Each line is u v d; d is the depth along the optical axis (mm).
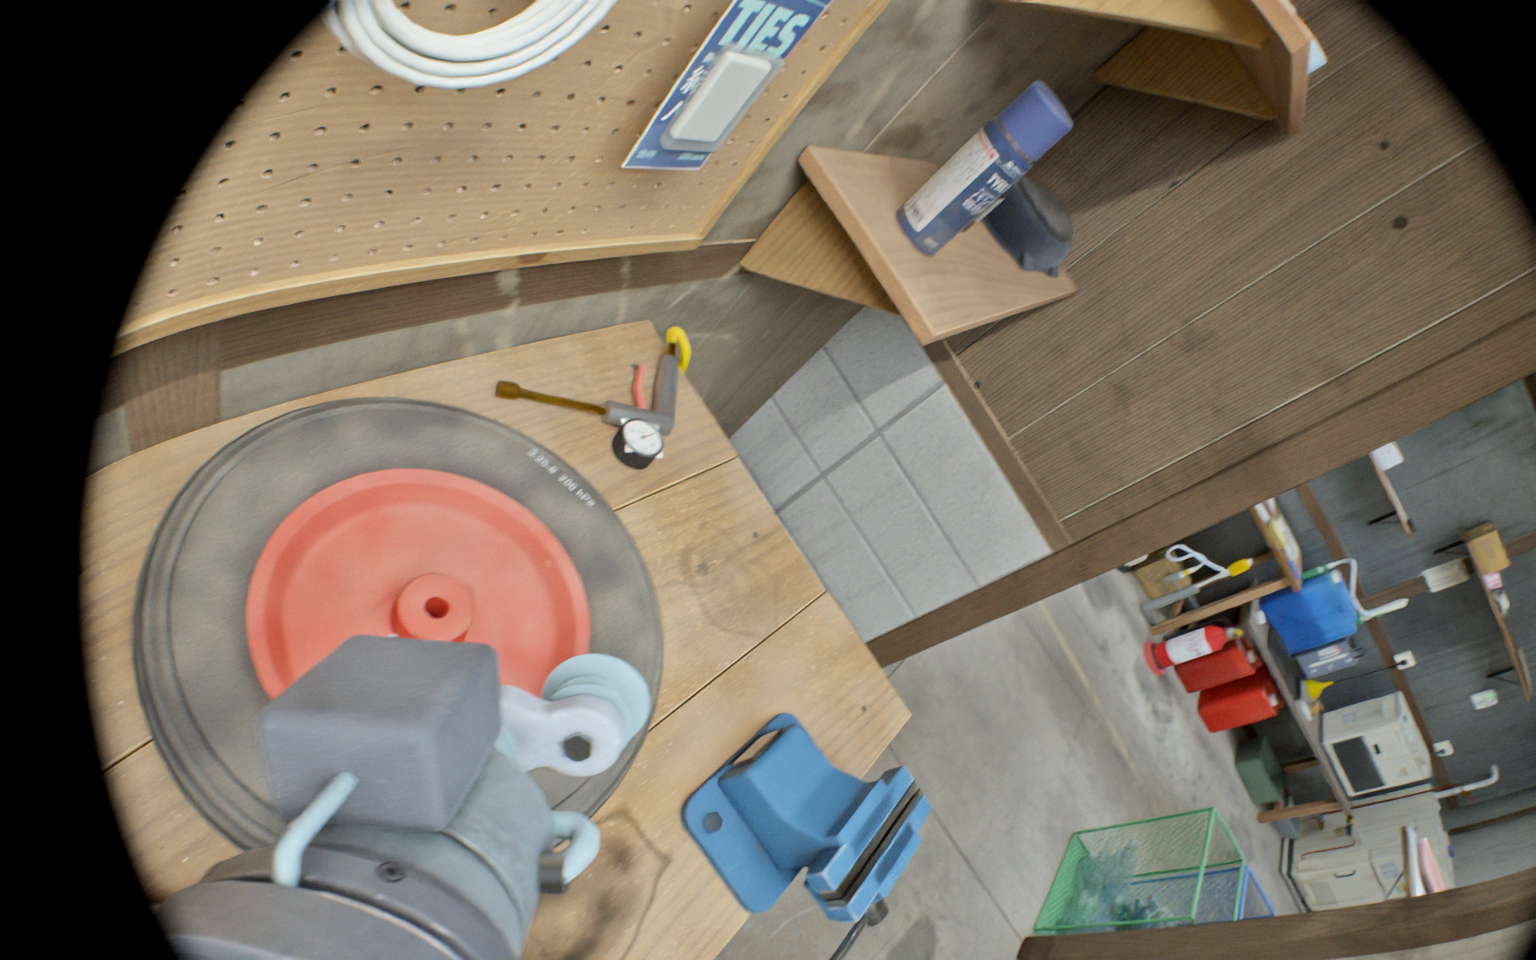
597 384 725
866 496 1568
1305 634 3347
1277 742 3918
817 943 1572
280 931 74
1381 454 2959
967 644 2429
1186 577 3709
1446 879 3080
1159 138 978
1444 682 3257
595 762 187
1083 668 2930
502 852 123
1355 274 914
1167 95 880
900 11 543
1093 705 2867
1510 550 2851
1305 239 932
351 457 454
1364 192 863
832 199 678
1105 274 1110
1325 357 983
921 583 1589
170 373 382
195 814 370
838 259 756
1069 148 1052
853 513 1609
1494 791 3288
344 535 459
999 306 834
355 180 331
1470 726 3254
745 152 556
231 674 358
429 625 448
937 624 1612
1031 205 914
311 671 112
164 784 362
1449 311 863
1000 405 1308
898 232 722
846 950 603
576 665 201
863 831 576
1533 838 3041
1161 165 994
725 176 573
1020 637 2684
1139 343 1128
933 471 1446
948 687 2263
